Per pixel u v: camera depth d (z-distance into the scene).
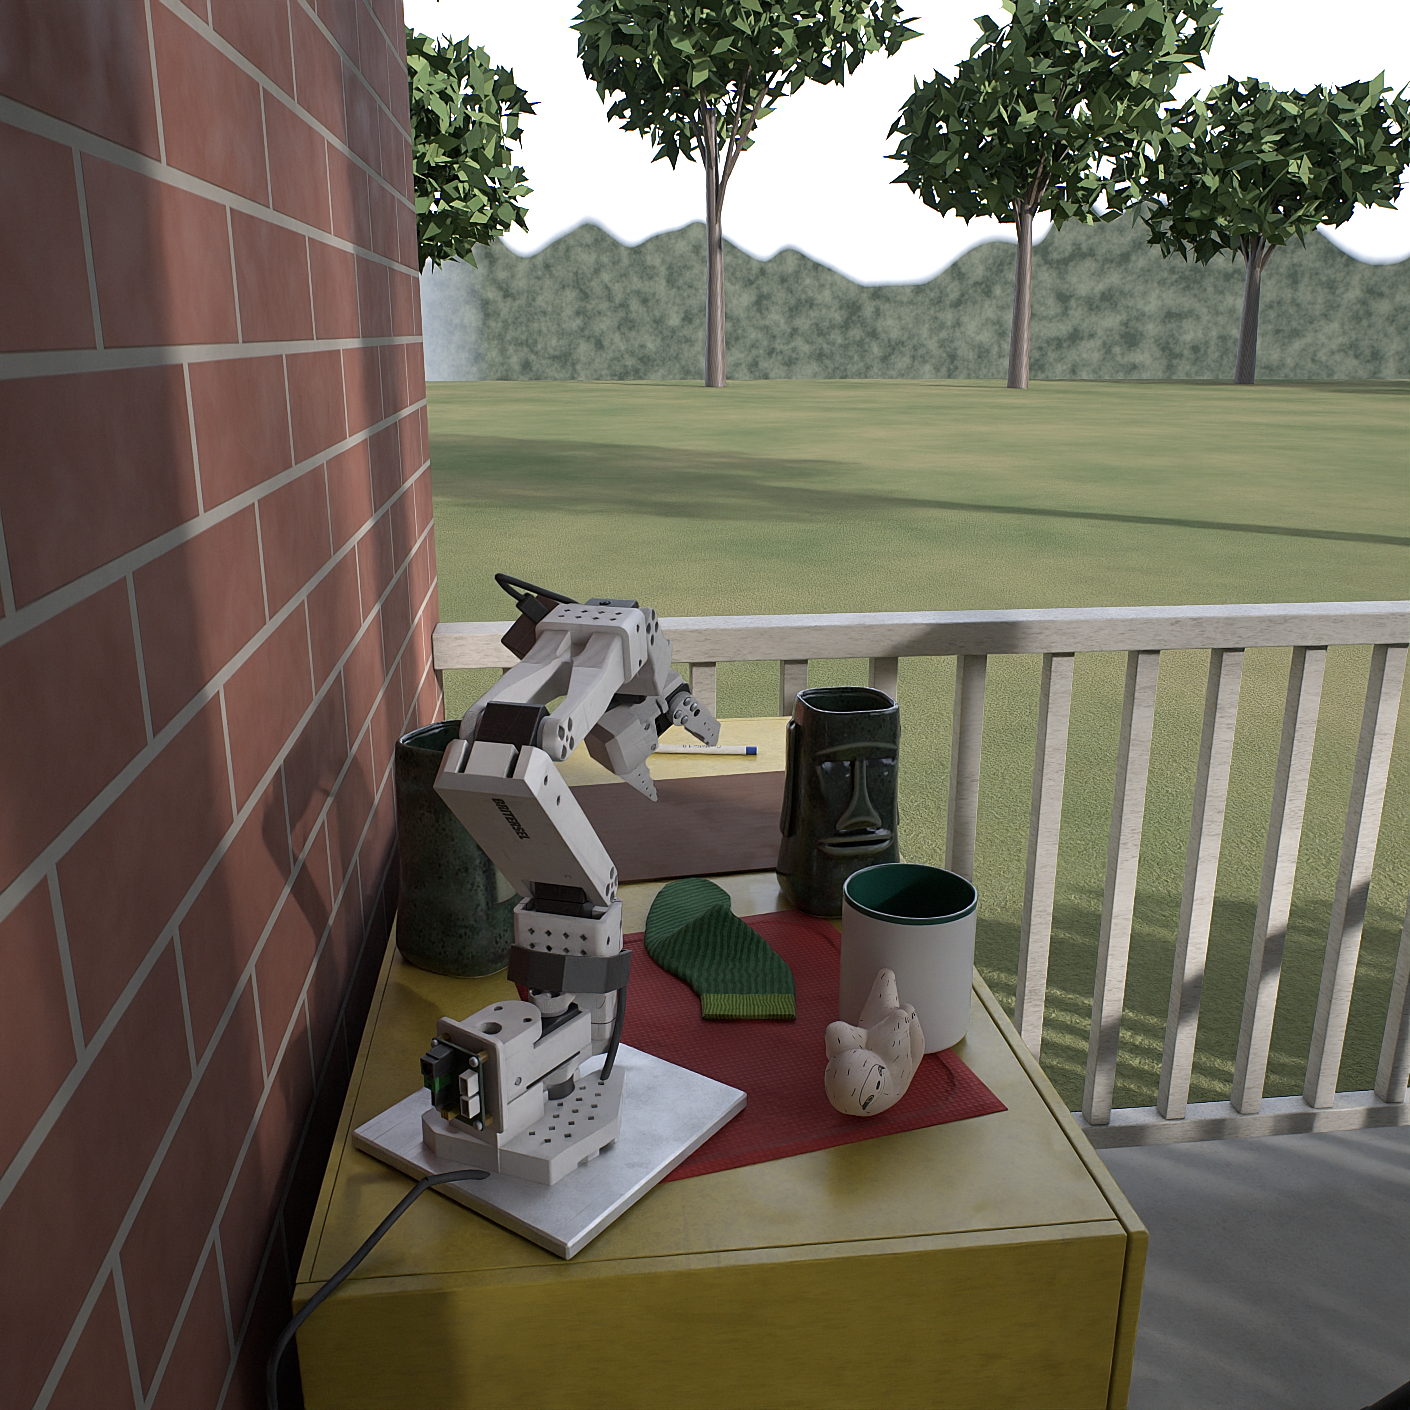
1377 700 1.758
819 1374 0.623
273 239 0.748
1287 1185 1.983
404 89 1.446
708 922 0.888
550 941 0.687
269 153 0.743
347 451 0.988
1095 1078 1.879
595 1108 0.678
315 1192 0.781
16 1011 0.372
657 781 1.236
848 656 1.628
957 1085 0.742
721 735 1.386
